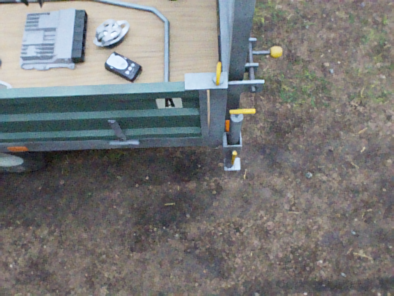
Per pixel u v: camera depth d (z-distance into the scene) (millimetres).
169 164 1715
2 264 1610
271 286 1526
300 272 1535
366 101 1760
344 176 1652
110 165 1730
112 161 1730
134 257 1590
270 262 1553
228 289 1530
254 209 1628
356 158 1677
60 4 1365
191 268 1565
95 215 1658
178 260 1577
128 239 1615
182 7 1332
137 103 973
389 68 1809
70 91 901
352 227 1583
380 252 1543
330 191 1636
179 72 1248
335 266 1535
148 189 1681
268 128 1745
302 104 1771
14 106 980
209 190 1666
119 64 1234
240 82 907
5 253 1625
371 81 1791
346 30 1889
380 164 1662
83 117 1023
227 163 1433
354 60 1833
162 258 1584
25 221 1667
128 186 1692
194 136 1162
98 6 1353
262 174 1677
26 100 919
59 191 1702
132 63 1236
